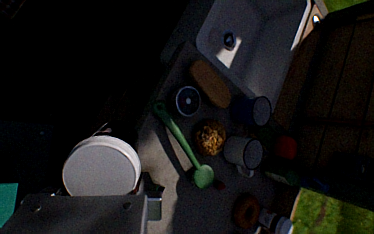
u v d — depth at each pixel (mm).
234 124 603
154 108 439
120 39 1273
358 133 648
